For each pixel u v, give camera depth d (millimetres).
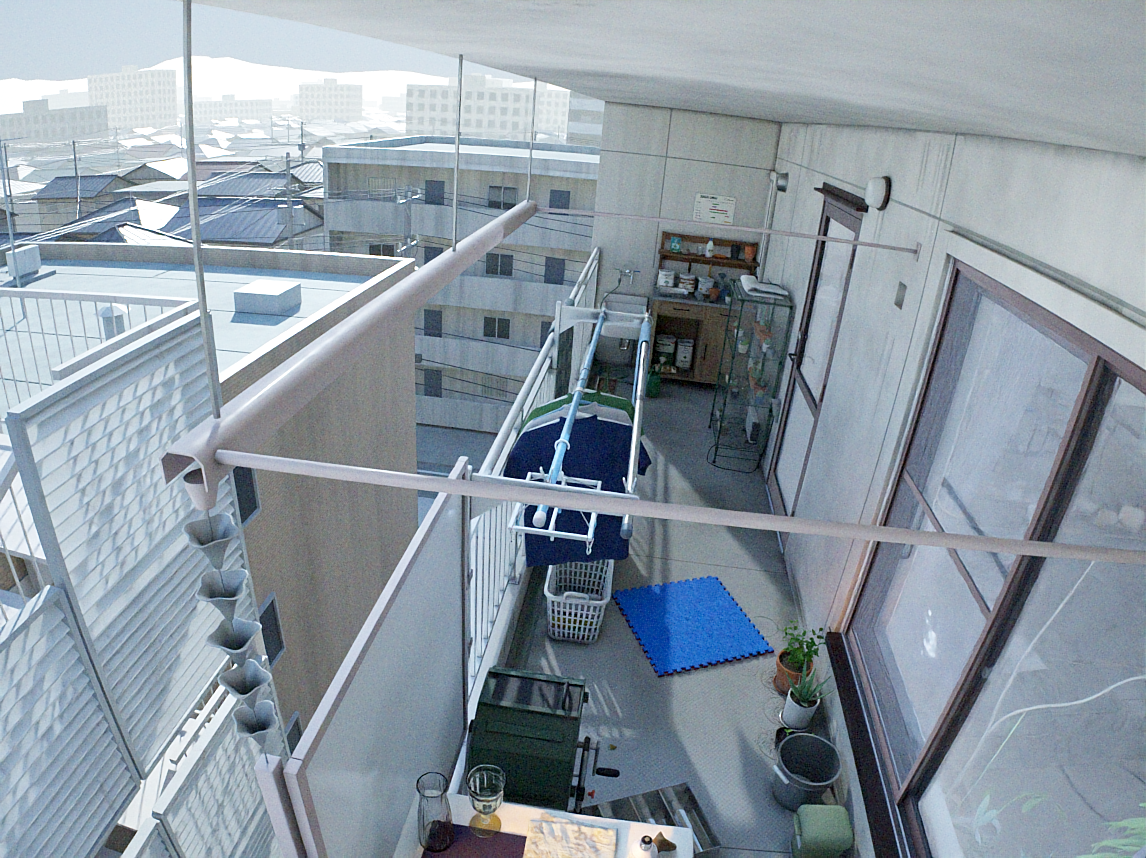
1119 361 1266
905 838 1933
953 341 2267
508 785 1970
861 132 3331
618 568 3892
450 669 2088
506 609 3209
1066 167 1483
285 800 1014
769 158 5873
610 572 3376
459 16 828
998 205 1856
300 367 949
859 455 2972
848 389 3242
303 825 1049
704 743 2813
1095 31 373
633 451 2296
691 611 3574
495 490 709
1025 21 403
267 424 847
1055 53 479
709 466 5092
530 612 3500
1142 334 1148
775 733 2878
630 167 6062
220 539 814
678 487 4775
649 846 1357
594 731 2838
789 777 2436
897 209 2750
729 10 615
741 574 3923
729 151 5893
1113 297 1292
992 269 1821
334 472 723
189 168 649
